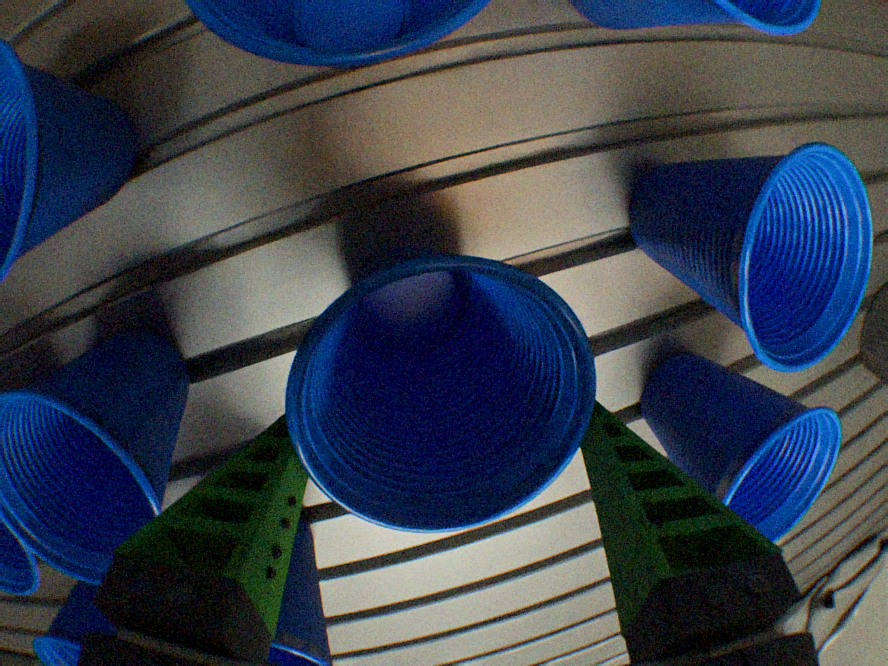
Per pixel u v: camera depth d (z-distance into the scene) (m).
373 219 0.170
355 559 0.226
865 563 0.374
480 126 0.164
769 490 0.173
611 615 0.288
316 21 0.138
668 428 0.188
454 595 0.250
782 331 0.136
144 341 0.155
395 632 0.254
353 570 0.232
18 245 0.074
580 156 0.173
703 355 0.217
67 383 0.103
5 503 0.096
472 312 0.179
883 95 0.182
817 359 0.122
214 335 0.174
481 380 0.158
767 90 0.173
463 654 0.275
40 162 0.075
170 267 0.173
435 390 0.167
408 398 0.163
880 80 0.178
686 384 0.189
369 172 0.163
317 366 0.110
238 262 0.166
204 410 0.184
